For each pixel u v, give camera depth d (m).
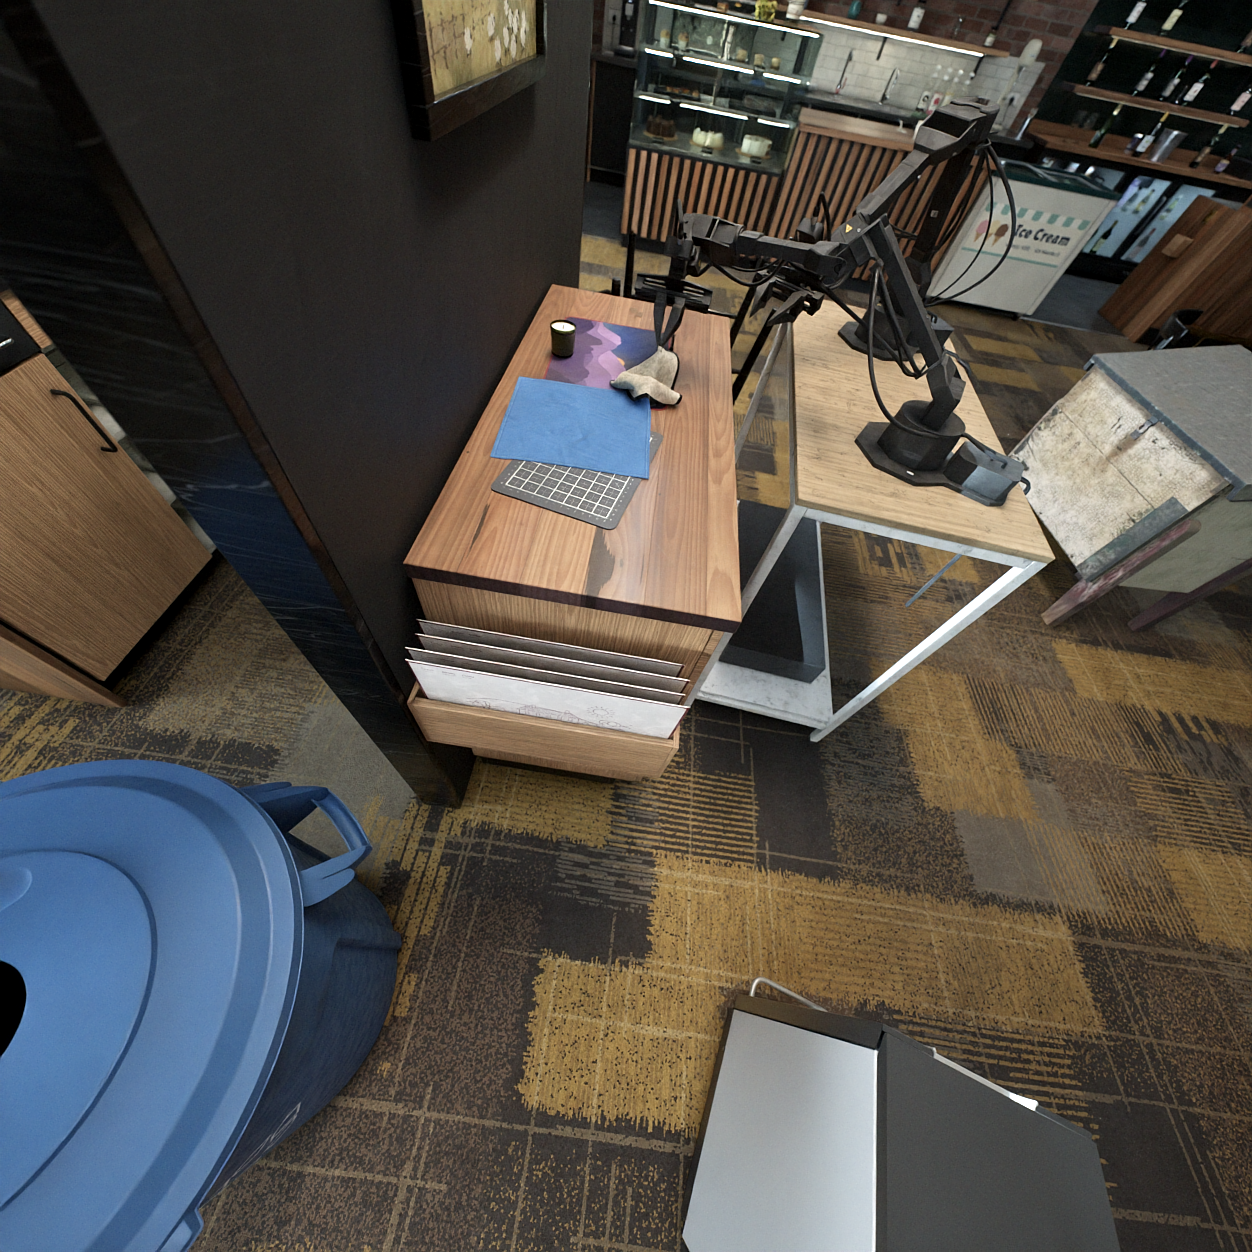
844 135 3.338
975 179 0.958
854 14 4.304
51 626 1.159
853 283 4.100
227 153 0.316
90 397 1.285
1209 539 1.663
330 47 0.387
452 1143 0.962
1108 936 1.340
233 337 0.344
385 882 1.206
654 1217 0.937
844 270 0.792
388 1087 0.997
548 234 1.185
